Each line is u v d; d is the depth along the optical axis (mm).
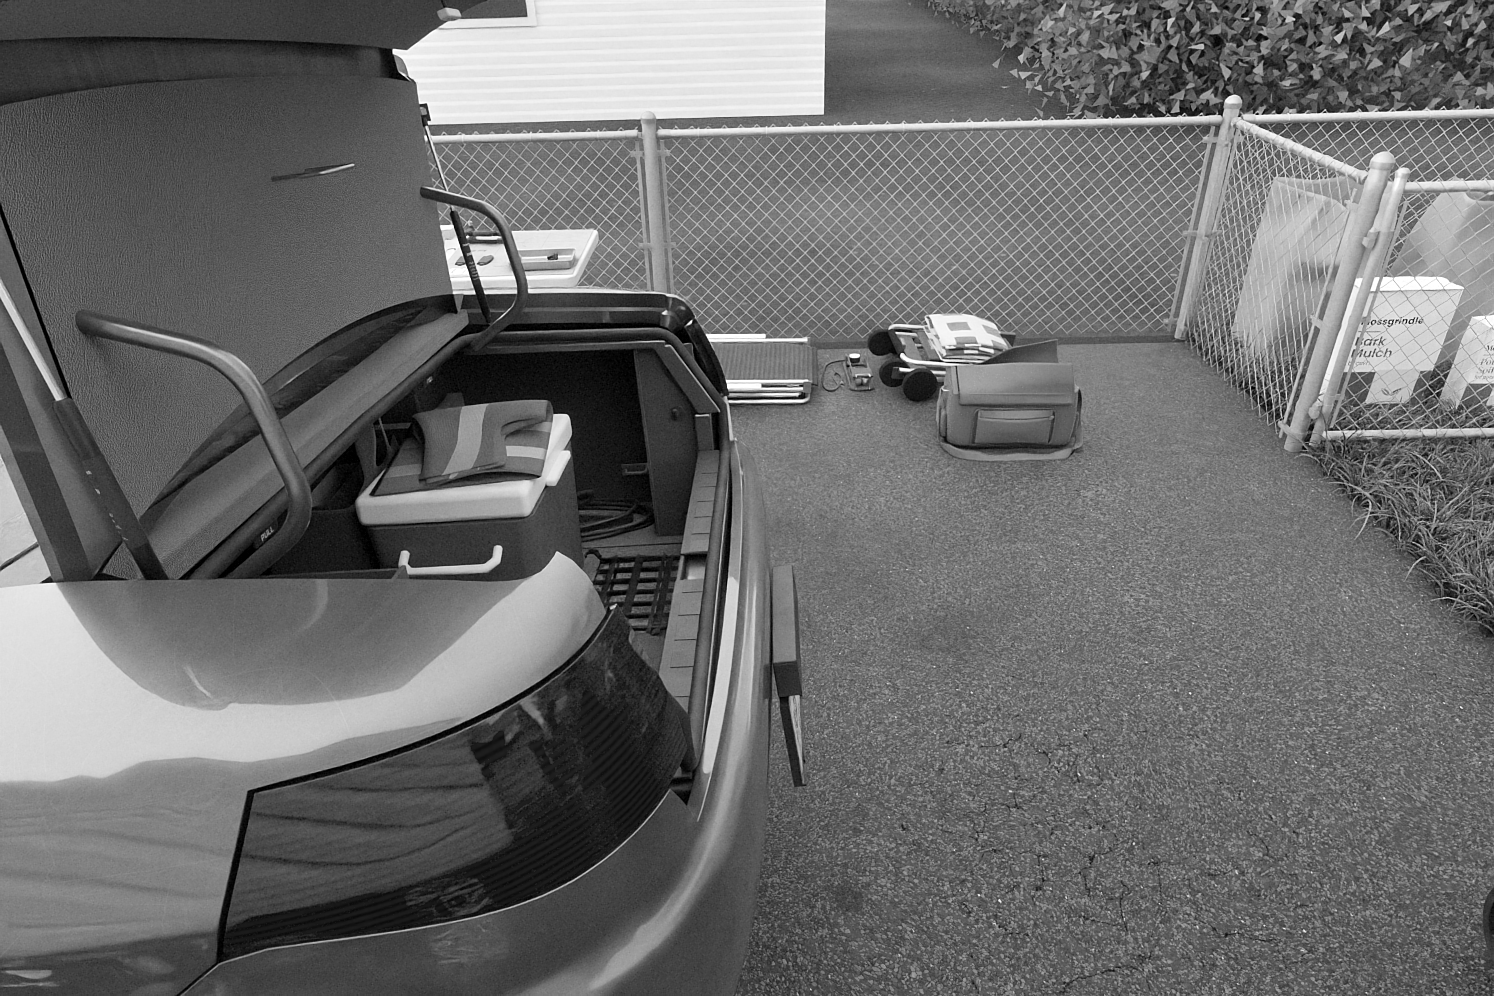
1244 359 4238
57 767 699
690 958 949
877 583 3011
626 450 2217
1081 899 2035
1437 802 2228
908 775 2339
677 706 1021
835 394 4202
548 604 850
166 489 1045
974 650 2727
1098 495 3425
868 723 2493
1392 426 3615
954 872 2100
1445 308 3597
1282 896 2029
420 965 784
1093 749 2396
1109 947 1940
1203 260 4429
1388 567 3013
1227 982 1870
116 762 703
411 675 770
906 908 2028
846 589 2989
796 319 4653
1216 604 2877
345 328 1495
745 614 1415
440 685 766
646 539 2090
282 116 1293
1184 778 2309
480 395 2167
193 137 1089
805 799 2284
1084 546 3155
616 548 2062
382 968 774
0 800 690
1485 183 3072
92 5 857
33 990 729
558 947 845
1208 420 3898
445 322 1861
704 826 1022
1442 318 3309
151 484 977
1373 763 2333
